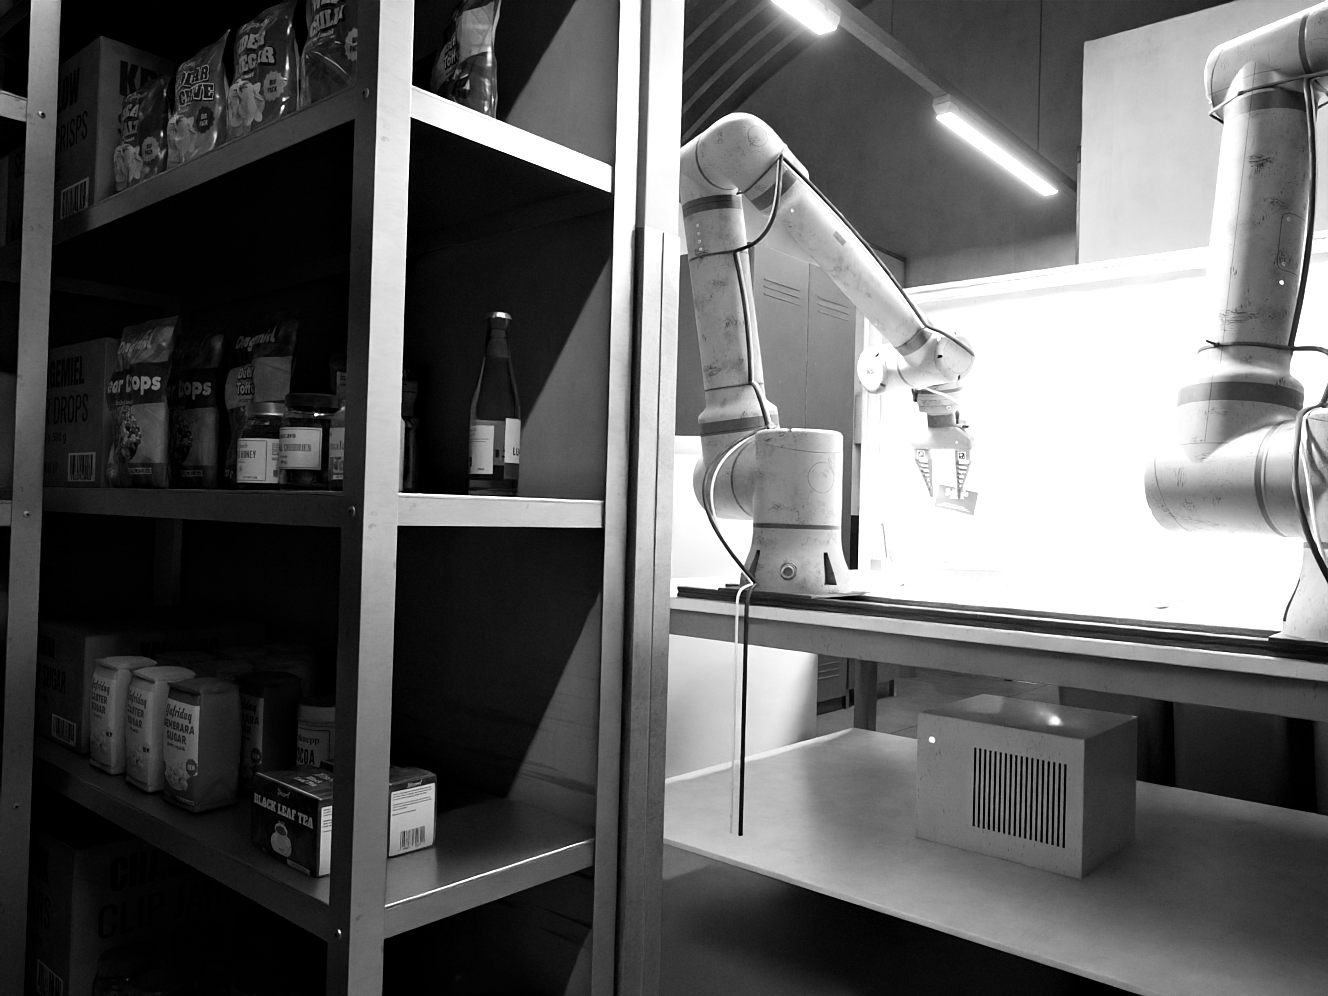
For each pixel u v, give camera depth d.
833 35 6.331
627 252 1.151
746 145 1.771
